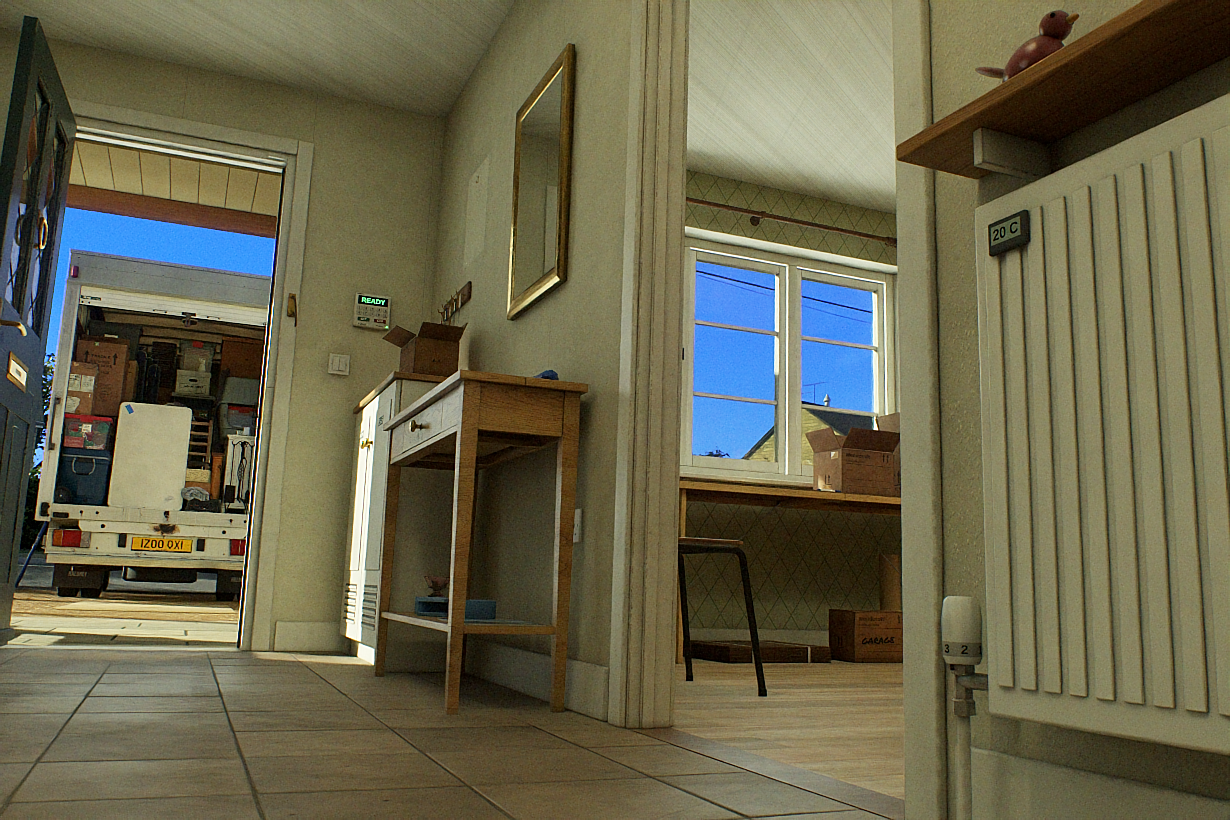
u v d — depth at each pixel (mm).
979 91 1355
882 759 1871
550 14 3261
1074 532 1040
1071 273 1083
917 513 1364
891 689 3275
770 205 5334
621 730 2158
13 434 3478
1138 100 1111
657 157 2410
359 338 4366
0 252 3090
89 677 2813
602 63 2754
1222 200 920
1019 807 1151
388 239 4482
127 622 5837
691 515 4878
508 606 3043
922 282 1402
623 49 2616
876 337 5702
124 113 4098
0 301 3103
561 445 2520
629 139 2470
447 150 4543
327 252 4365
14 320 3327
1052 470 1078
